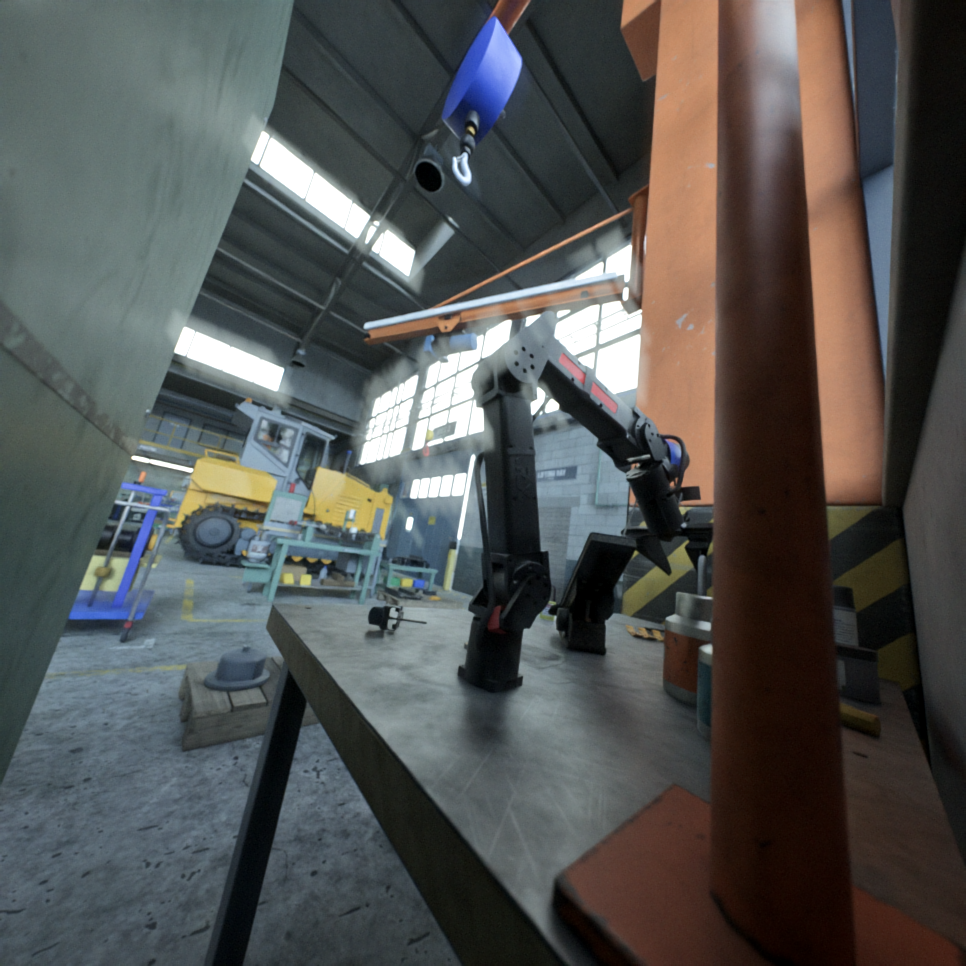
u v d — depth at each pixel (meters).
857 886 0.168
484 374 0.415
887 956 0.125
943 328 0.355
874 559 0.929
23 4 0.084
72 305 0.151
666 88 1.988
